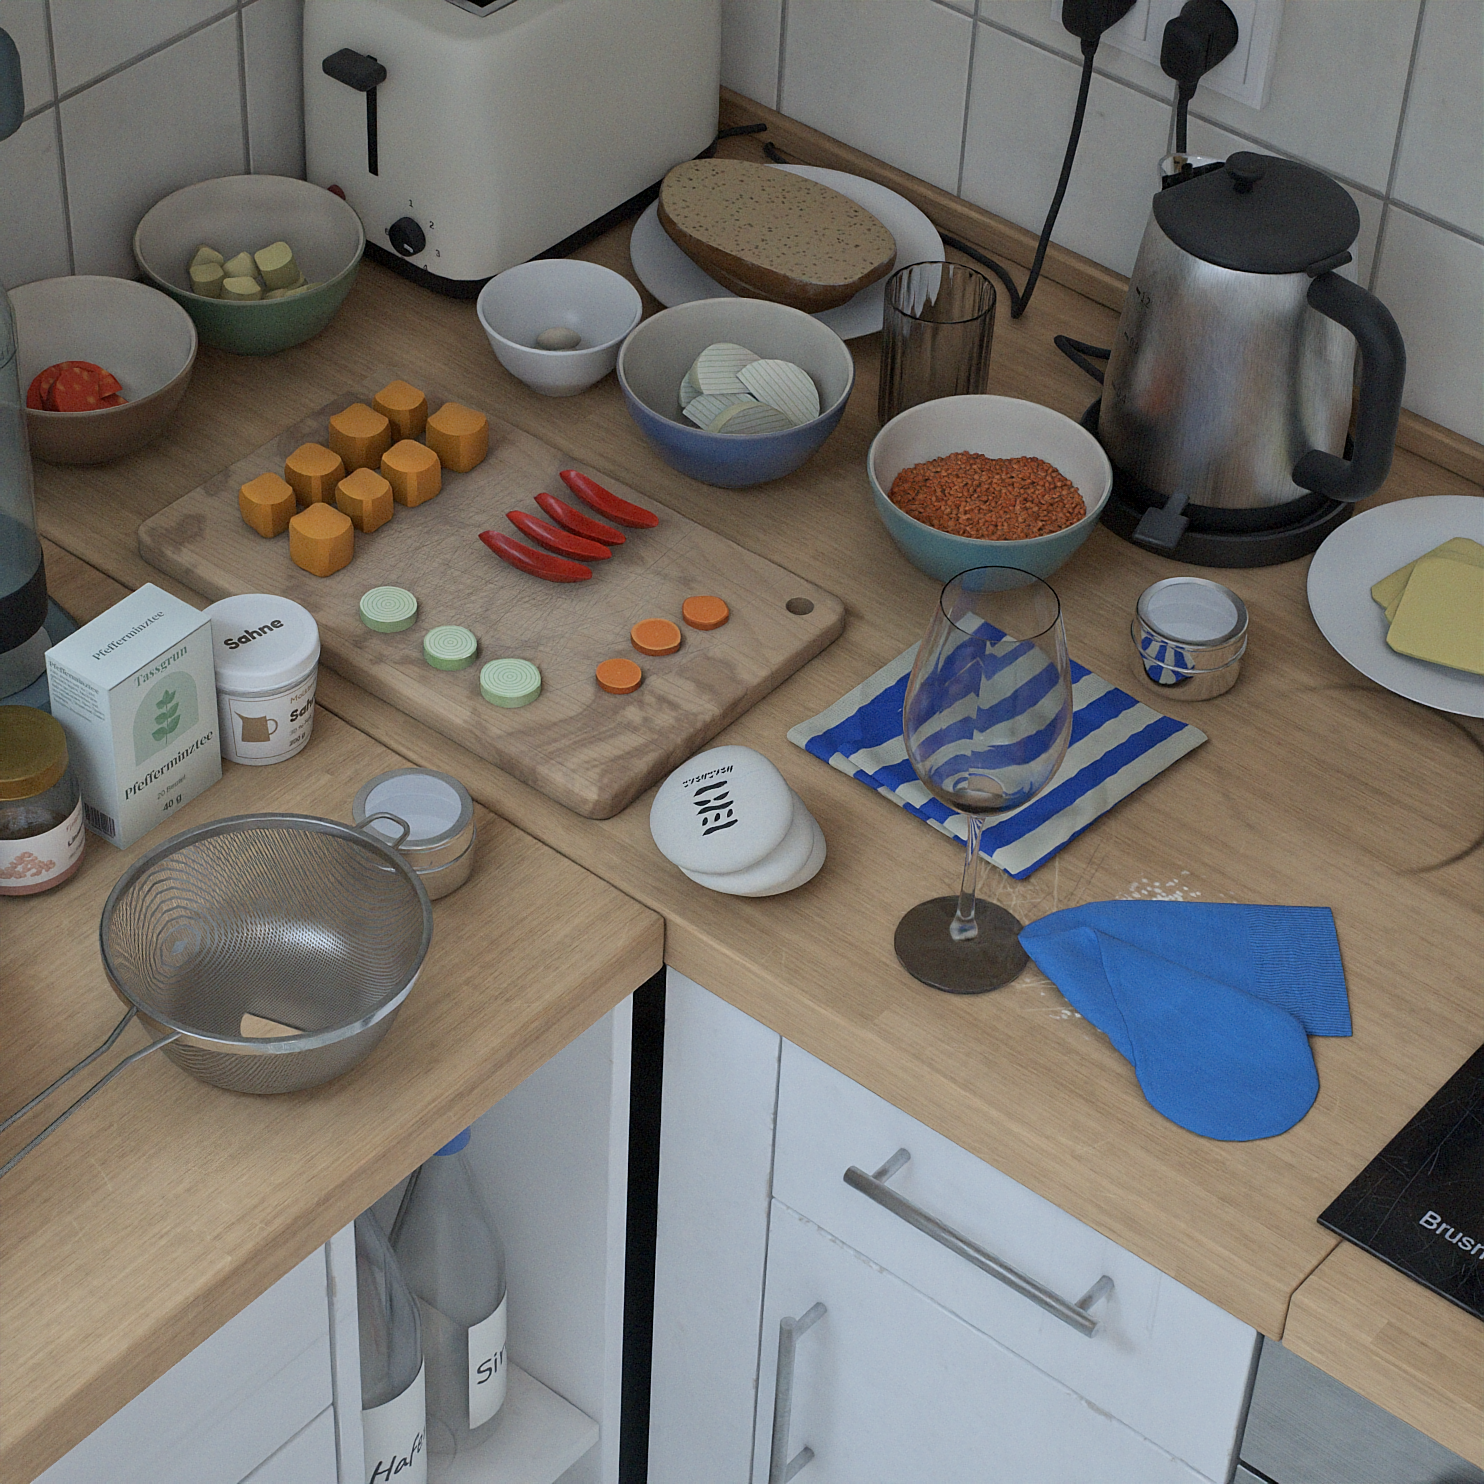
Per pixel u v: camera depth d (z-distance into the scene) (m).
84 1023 1.811
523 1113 2.042
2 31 1.736
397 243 2.260
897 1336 1.982
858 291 2.266
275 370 2.226
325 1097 1.781
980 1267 1.839
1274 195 2.055
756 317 2.193
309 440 2.145
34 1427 1.628
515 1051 1.822
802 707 2.013
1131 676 2.045
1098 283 2.307
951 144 2.348
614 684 1.985
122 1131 1.758
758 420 2.135
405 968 1.807
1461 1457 1.724
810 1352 2.047
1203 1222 1.745
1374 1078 1.821
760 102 2.441
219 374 2.220
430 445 2.126
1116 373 2.114
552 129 2.243
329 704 1.998
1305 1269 1.726
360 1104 1.778
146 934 1.809
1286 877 1.927
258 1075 1.740
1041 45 2.256
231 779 1.949
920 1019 1.838
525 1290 2.140
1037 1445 1.948
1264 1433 1.813
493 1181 2.101
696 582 2.062
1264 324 2.033
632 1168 2.968
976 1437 1.982
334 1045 1.732
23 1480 1.640
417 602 2.038
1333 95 2.131
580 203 2.302
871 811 1.952
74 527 2.103
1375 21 2.085
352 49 2.215
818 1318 2.009
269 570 2.053
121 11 2.170
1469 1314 1.709
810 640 2.031
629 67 2.278
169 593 2.063
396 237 2.258
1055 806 1.950
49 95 2.154
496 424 2.165
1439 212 2.124
